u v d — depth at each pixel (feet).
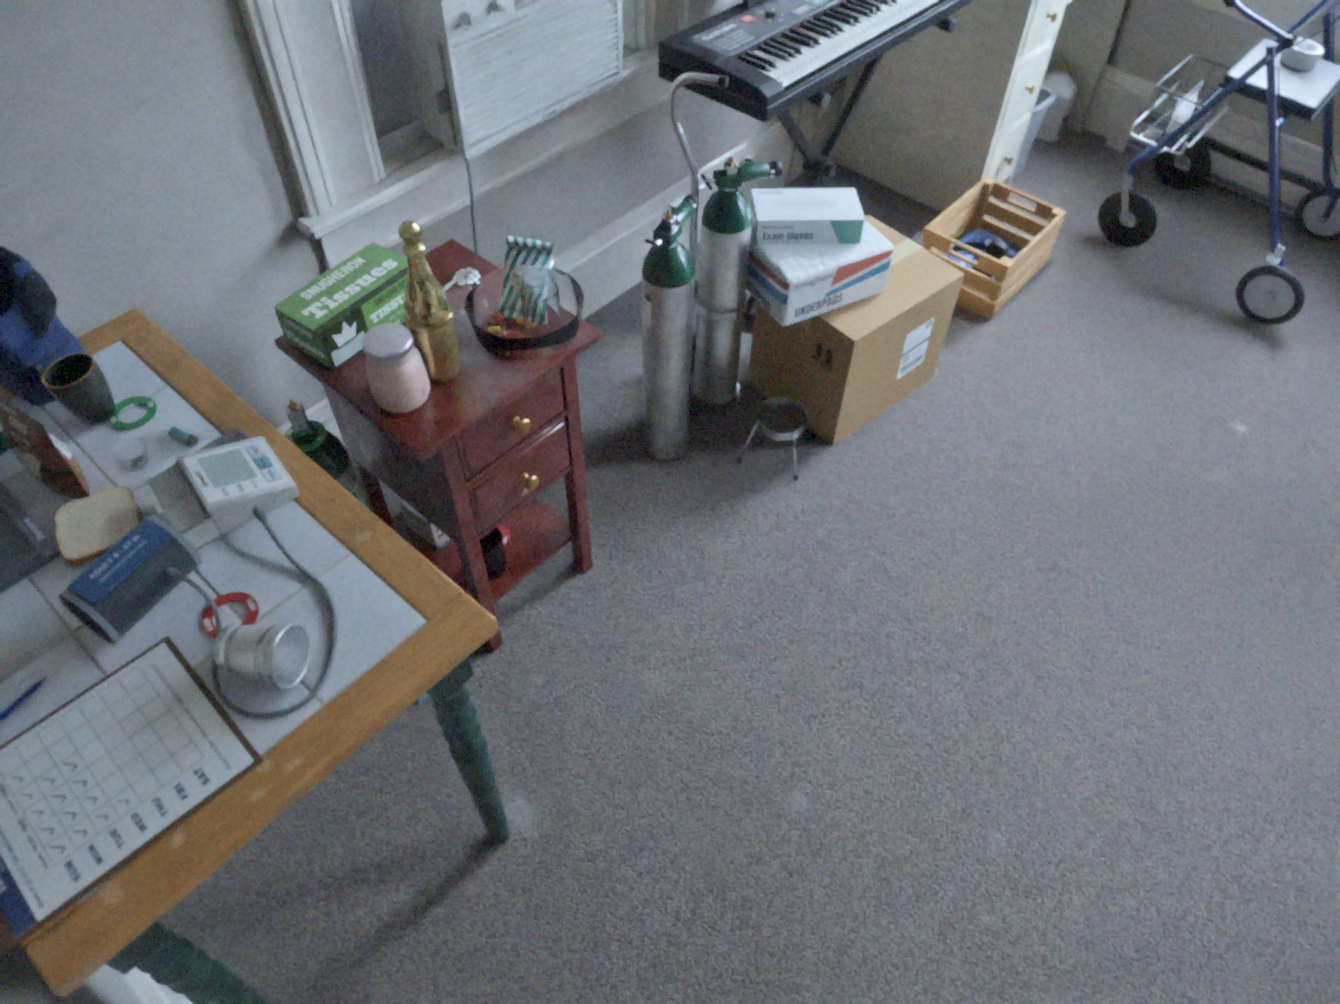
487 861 5.657
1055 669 6.598
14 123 4.446
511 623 6.726
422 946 5.335
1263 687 6.538
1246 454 7.975
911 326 7.497
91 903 3.103
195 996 3.909
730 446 7.866
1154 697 6.472
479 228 7.280
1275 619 6.906
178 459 4.125
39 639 3.743
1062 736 6.273
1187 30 10.036
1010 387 8.415
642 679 6.471
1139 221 9.511
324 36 5.403
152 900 3.119
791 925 5.468
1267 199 10.433
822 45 6.856
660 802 5.923
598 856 5.697
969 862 5.724
